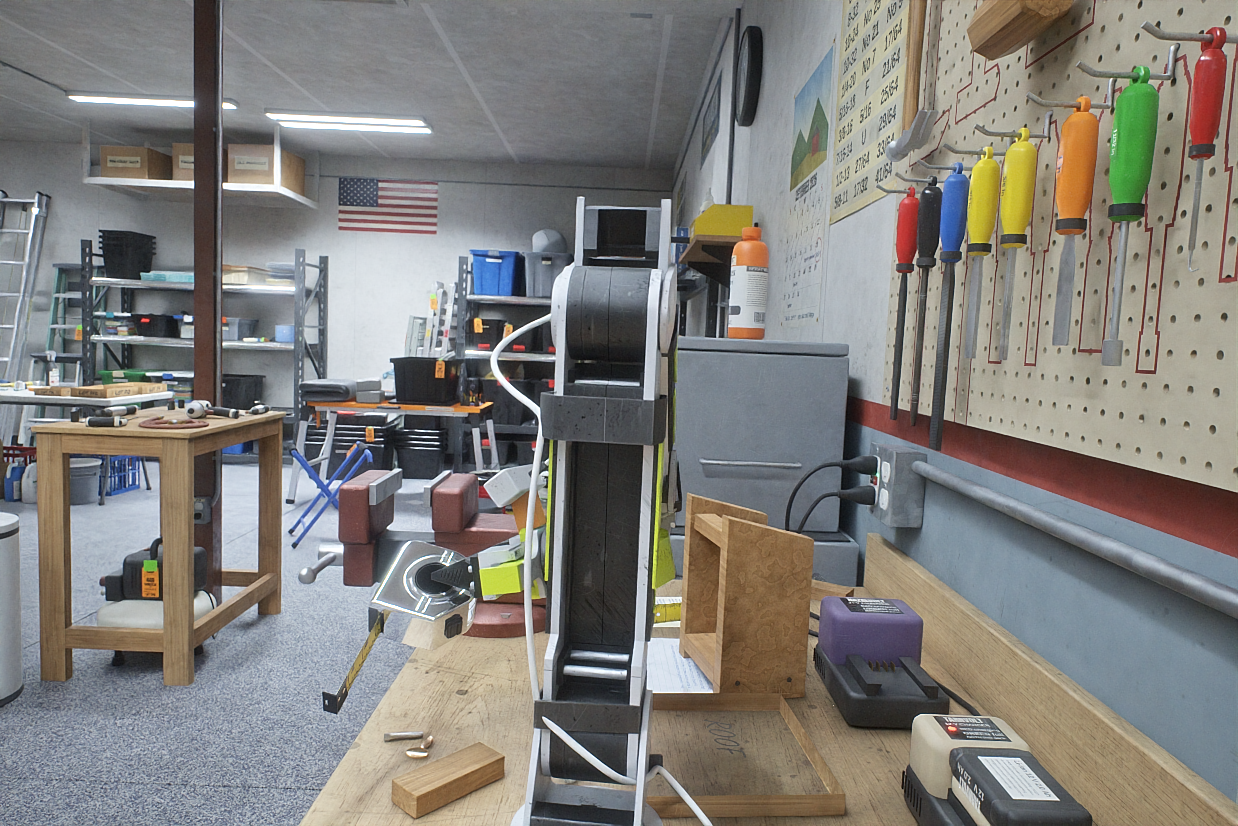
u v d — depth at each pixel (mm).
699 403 1408
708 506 970
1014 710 810
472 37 4466
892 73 1342
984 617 907
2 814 2082
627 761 482
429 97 5649
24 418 7335
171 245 7740
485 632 1022
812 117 1918
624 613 525
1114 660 690
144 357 7827
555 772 492
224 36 4618
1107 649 701
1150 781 605
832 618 898
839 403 1410
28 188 7689
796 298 2010
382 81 5330
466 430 7273
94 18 4426
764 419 1411
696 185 5092
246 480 6636
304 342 7234
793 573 871
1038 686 767
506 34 4399
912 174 1160
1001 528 901
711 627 985
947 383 1005
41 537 2810
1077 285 727
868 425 1394
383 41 4588
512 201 7723
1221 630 571
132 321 7668
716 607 984
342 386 5775
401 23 4306
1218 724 570
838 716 847
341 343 7826
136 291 7774
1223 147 555
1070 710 713
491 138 6758
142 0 4147
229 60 5038
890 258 1317
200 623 2943
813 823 654
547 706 479
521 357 7212
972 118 965
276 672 3001
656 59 4688
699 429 1412
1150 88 598
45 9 4327
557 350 469
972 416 930
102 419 2809
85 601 3661
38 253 7576
